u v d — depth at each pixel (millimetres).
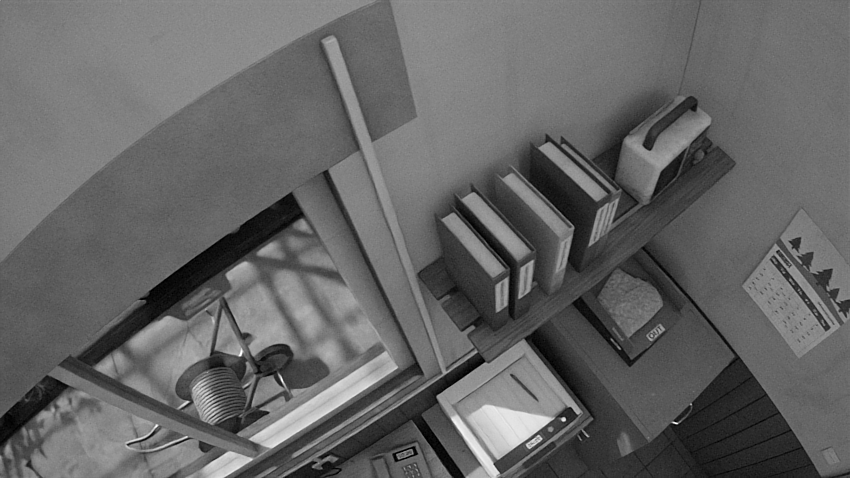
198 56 440
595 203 764
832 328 936
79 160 436
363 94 609
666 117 879
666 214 998
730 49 841
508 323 955
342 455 1760
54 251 489
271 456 1508
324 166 670
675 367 1485
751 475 1676
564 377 1860
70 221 478
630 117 1057
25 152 380
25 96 338
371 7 507
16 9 265
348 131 645
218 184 586
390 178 772
